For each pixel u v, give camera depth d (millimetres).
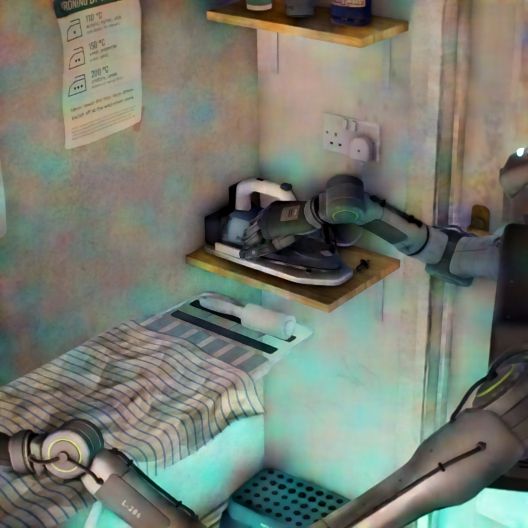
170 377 2258
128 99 2364
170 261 2621
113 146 2379
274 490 2951
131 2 2288
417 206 2501
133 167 2443
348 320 2773
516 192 1685
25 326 2329
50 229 2308
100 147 2351
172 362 2308
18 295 2290
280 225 2352
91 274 2435
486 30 2346
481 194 2501
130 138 2411
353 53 2480
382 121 2498
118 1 2264
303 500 2911
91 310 2465
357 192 2258
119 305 2530
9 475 1983
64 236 2343
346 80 2519
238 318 2481
